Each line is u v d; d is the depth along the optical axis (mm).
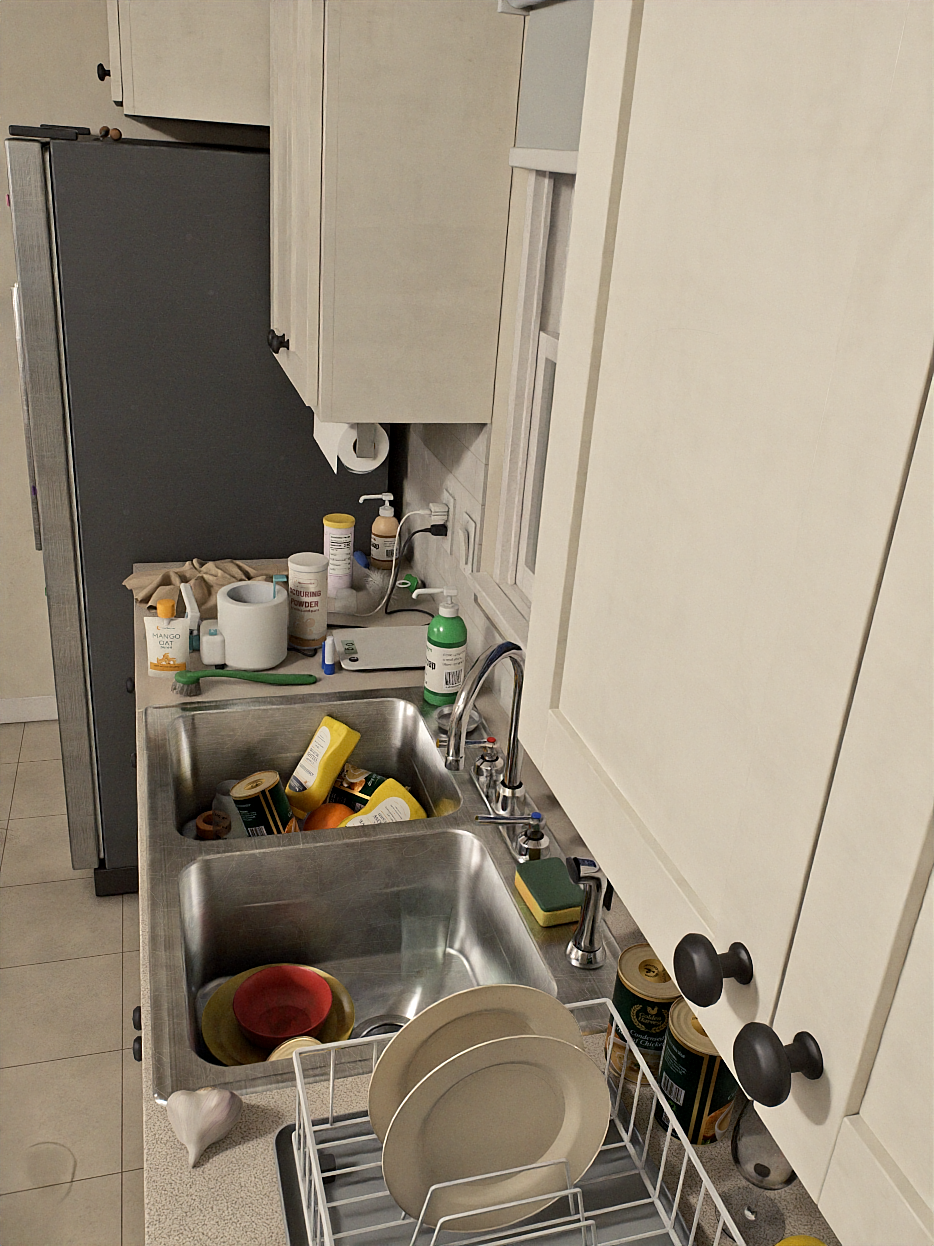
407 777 1896
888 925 414
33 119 2805
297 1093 964
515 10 1552
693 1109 1044
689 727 577
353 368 1766
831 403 432
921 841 394
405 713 1871
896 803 406
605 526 669
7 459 3131
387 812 1745
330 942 1531
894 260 392
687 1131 1056
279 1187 970
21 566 3269
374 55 1586
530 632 788
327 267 1690
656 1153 1052
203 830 1789
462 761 1350
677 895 583
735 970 513
